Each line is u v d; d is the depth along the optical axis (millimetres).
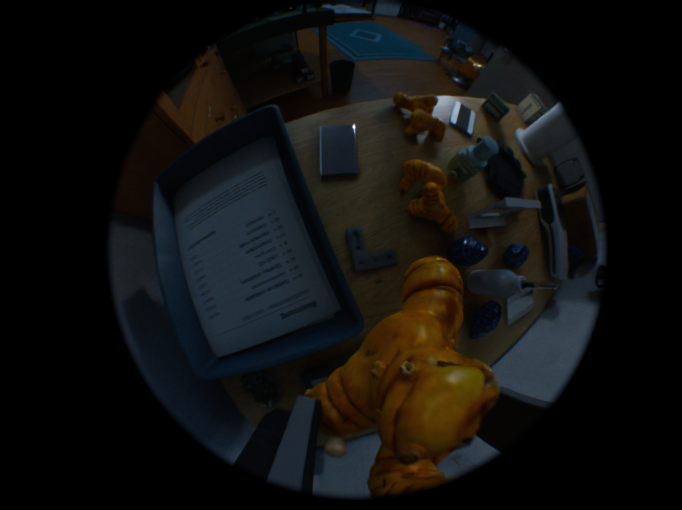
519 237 272
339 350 223
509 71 336
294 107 1197
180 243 207
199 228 213
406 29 1667
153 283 344
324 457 175
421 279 67
